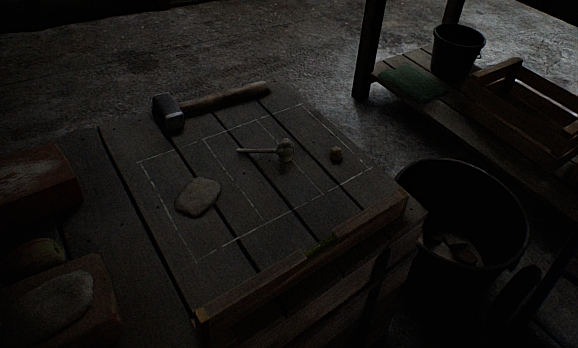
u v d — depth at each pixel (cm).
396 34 252.2
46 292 54.8
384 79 179.2
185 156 87.5
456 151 169.8
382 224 78.1
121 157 85.2
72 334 52.5
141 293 63.6
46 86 170.2
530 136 144.9
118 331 56.6
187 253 70.0
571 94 160.5
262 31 232.6
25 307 53.1
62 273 58.2
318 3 275.0
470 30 188.7
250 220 76.7
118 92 172.9
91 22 216.1
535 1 115.6
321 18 256.8
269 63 206.2
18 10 194.7
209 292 65.1
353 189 85.8
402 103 192.8
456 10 202.3
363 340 96.5
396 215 80.4
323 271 70.4
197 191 78.7
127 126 92.7
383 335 107.3
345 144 96.7
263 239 73.8
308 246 73.8
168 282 65.5
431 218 132.9
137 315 61.0
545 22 298.1
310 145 94.9
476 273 95.6
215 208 79.5
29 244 61.2
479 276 98.7
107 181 79.8
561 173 144.4
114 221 73.0
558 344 111.3
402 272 91.2
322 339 80.0
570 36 283.1
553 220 146.6
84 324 53.5
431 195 129.0
